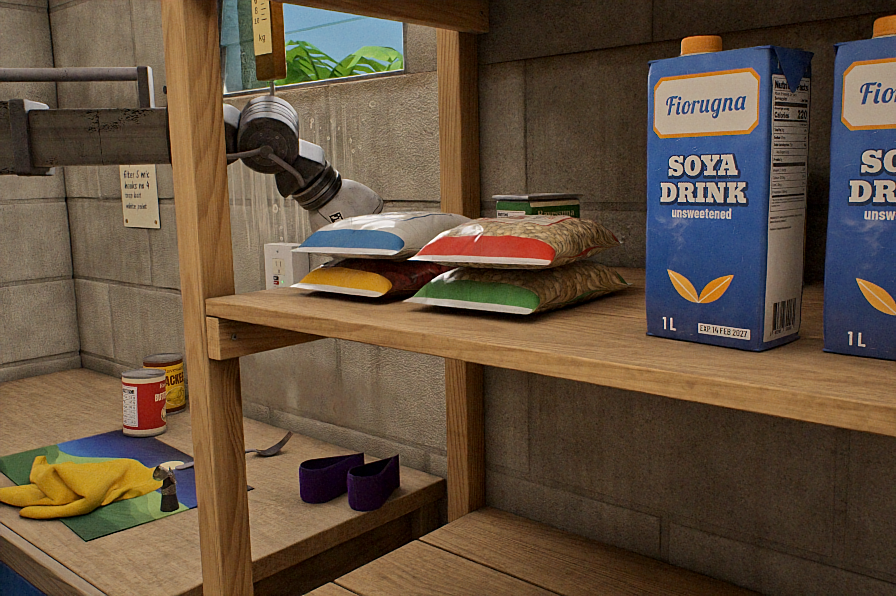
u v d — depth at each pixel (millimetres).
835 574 885
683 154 557
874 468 845
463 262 695
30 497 1170
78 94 1892
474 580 983
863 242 507
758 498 933
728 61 526
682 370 496
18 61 1890
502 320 673
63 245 2001
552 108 1048
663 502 1015
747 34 876
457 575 996
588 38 1001
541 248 661
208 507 874
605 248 768
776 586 931
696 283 561
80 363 2055
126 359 1904
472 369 1158
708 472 970
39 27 1918
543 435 1126
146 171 1729
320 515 1130
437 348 623
